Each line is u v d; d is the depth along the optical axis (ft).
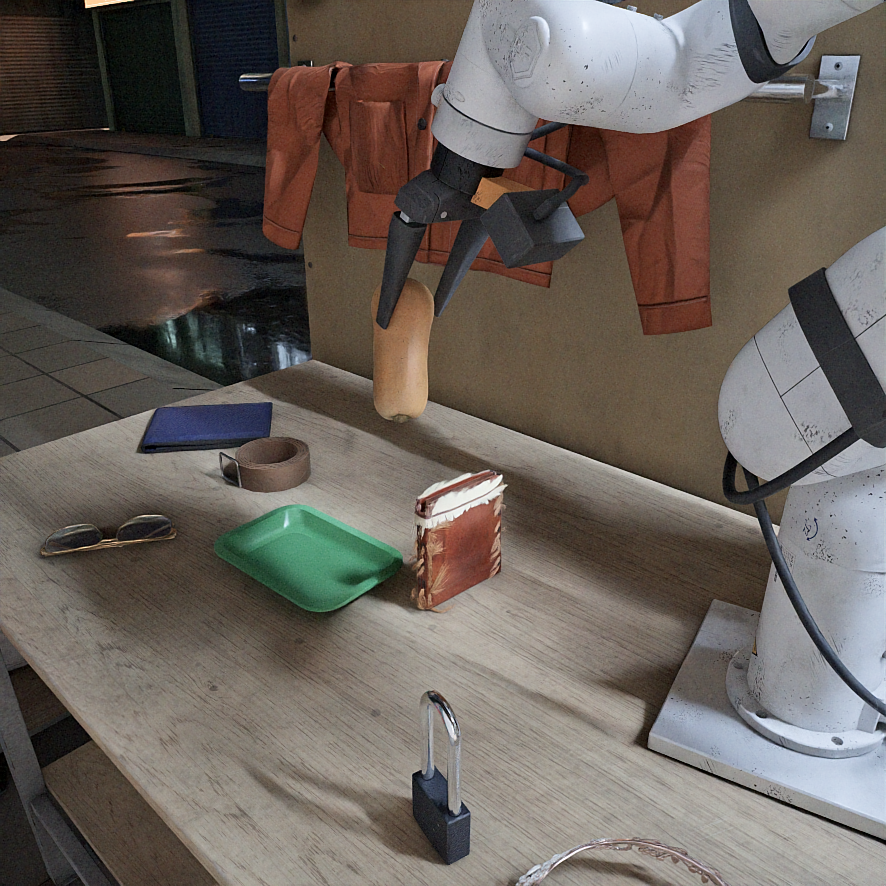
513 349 3.595
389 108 3.075
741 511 3.056
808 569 1.750
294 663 2.245
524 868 1.656
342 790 1.842
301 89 3.414
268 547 2.782
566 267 3.253
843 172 2.422
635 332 3.128
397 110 3.061
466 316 3.729
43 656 2.261
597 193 2.697
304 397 4.084
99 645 2.308
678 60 1.658
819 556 1.719
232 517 2.984
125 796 3.844
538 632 2.371
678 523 2.943
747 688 2.022
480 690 2.147
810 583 1.756
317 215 4.241
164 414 3.718
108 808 3.777
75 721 5.252
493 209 1.883
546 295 3.370
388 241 2.080
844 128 2.367
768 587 1.920
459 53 1.822
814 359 1.349
